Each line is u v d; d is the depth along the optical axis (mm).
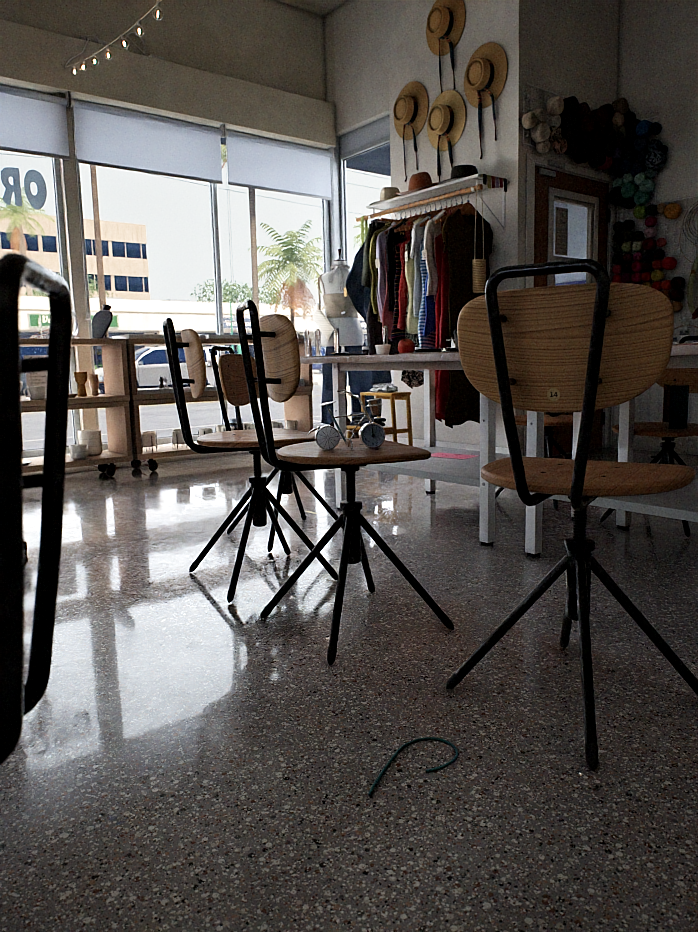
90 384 4826
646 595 2173
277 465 1803
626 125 5151
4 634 563
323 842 1091
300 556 2711
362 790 1222
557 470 1454
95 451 4825
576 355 1224
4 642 565
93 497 4049
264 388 1737
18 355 517
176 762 1322
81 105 4792
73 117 4864
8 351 510
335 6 5875
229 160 5561
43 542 689
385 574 2456
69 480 4685
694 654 1738
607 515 3116
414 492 3958
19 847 1095
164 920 944
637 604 2097
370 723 1448
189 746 1377
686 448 5186
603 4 5083
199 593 2301
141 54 5118
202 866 1045
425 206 5369
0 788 1251
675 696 1527
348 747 1360
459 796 1198
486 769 1275
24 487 689
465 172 4714
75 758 1343
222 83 5396
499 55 4676
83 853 1078
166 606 2184
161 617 2089
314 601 2197
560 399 1258
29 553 2852
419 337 4850
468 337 1337
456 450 3674
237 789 1234
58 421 689
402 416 5836
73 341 4495
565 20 4833
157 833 1122
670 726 1405
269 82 5791
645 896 964
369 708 1511
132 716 1501
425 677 1652
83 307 4984
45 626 689
